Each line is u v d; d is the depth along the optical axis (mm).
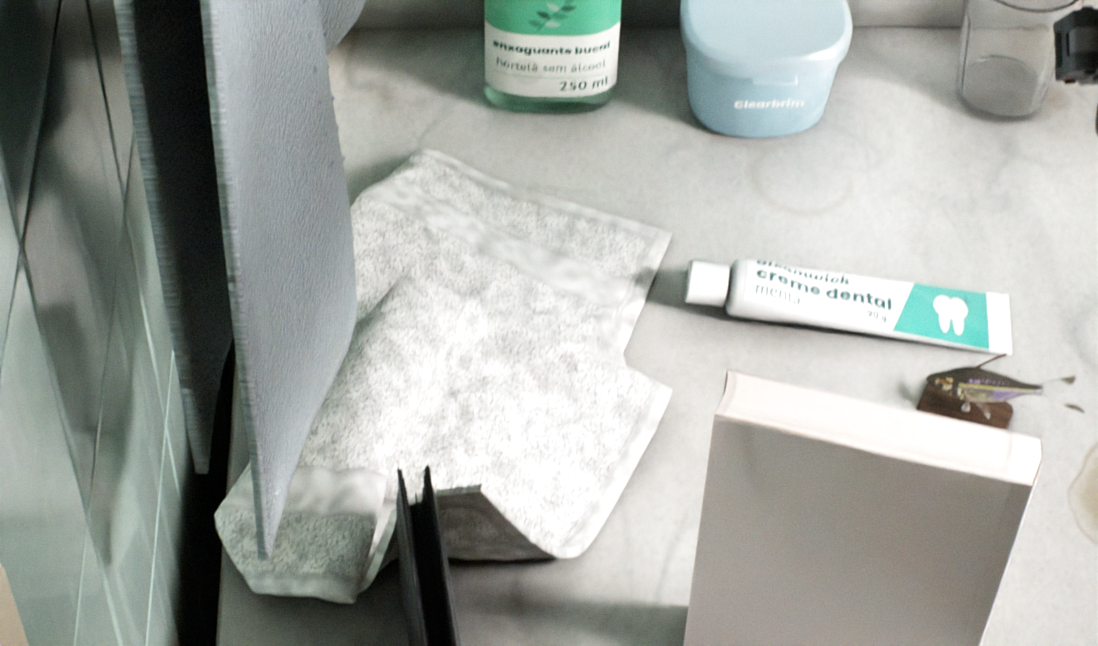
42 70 739
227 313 835
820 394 909
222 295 823
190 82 734
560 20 1202
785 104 1229
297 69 756
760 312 1158
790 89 1219
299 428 849
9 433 682
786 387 911
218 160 661
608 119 1262
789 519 941
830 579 967
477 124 1258
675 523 1094
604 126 1258
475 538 1051
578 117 1262
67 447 781
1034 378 1153
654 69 1287
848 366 1156
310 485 1056
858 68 1291
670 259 1199
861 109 1271
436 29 1304
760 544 961
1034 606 1068
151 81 662
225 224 684
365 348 1083
